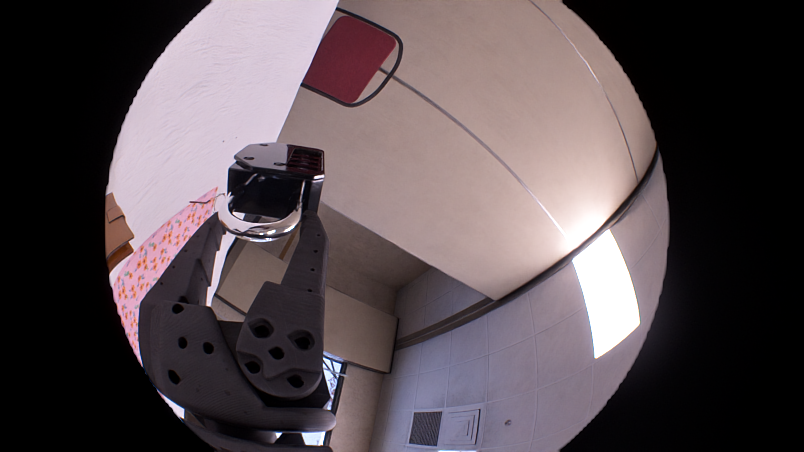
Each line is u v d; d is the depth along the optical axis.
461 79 1.143
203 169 0.334
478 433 1.505
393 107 1.336
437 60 1.091
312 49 0.415
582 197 1.442
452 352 2.697
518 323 2.095
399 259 4.291
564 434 0.644
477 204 1.702
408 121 1.384
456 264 2.163
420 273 4.472
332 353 3.165
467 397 2.012
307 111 1.409
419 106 1.308
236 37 0.179
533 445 0.857
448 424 1.900
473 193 1.648
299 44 0.359
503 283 2.267
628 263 1.113
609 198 1.353
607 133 1.016
